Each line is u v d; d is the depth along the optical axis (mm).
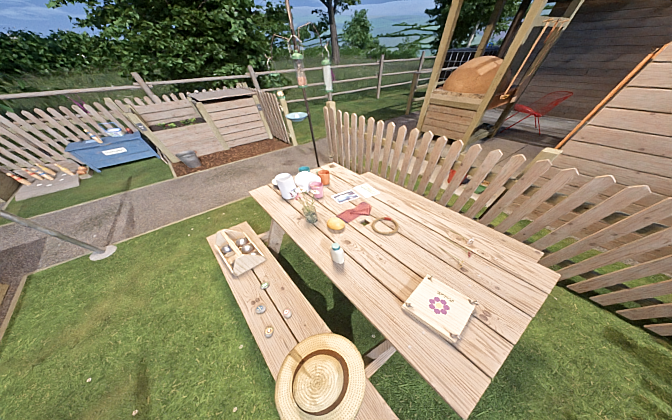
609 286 1145
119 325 1266
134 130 3150
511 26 2380
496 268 771
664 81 1013
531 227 1256
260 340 829
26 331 1256
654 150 1156
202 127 3043
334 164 1495
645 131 1140
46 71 10601
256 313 914
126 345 1177
